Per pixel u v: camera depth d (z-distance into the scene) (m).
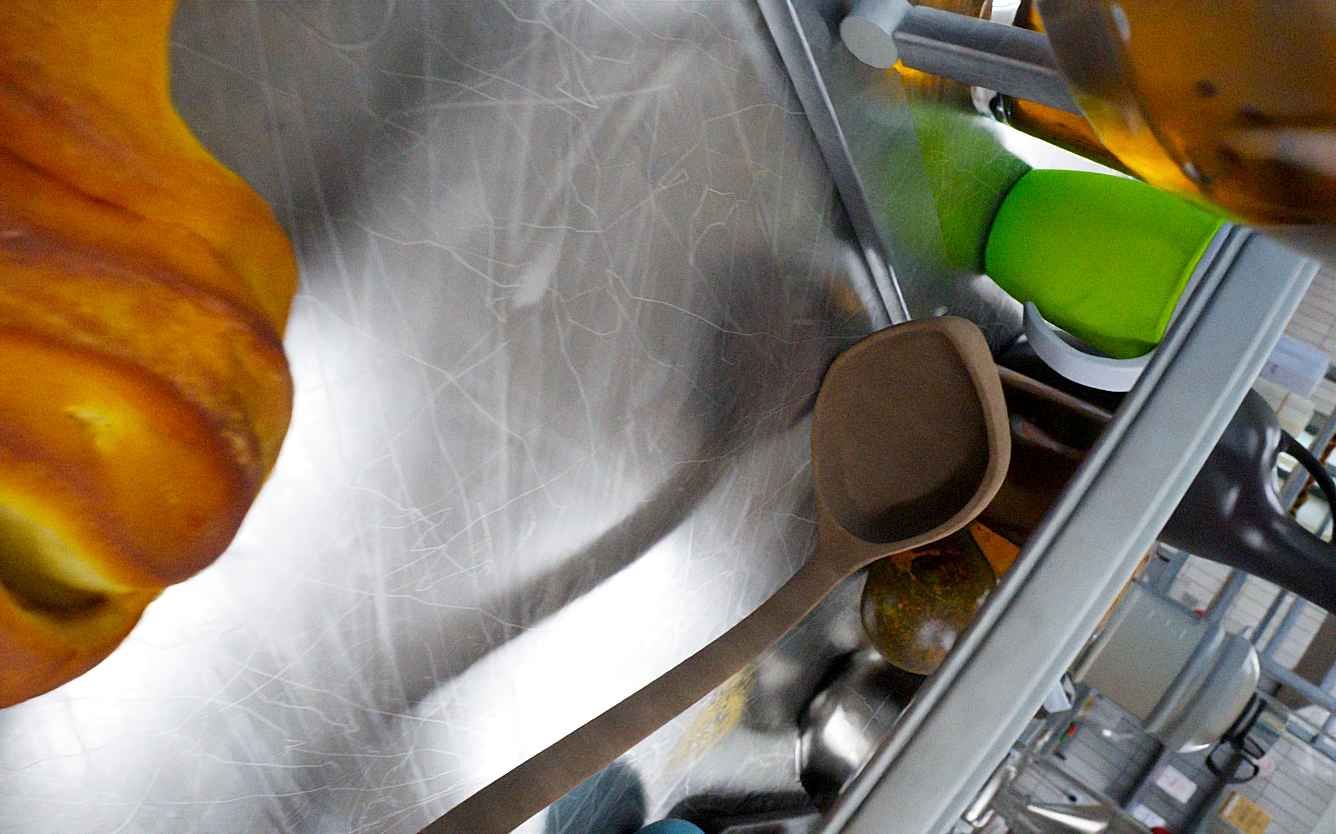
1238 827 3.469
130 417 0.101
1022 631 0.108
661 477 0.261
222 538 0.116
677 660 0.339
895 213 0.258
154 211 0.092
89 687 0.153
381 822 0.247
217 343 0.103
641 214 0.197
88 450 0.095
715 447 0.276
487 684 0.250
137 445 0.102
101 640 0.111
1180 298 0.285
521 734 0.279
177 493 0.108
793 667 0.450
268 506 0.164
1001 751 0.135
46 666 0.101
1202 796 3.739
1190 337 0.113
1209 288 0.114
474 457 0.198
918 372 0.286
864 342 0.285
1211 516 0.355
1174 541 0.380
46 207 0.078
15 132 0.073
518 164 0.166
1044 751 3.572
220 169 0.105
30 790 0.153
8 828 0.152
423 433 0.183
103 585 0.110
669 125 0.189
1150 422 0.111
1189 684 0.701
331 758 0.216
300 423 0.160
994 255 0.344
